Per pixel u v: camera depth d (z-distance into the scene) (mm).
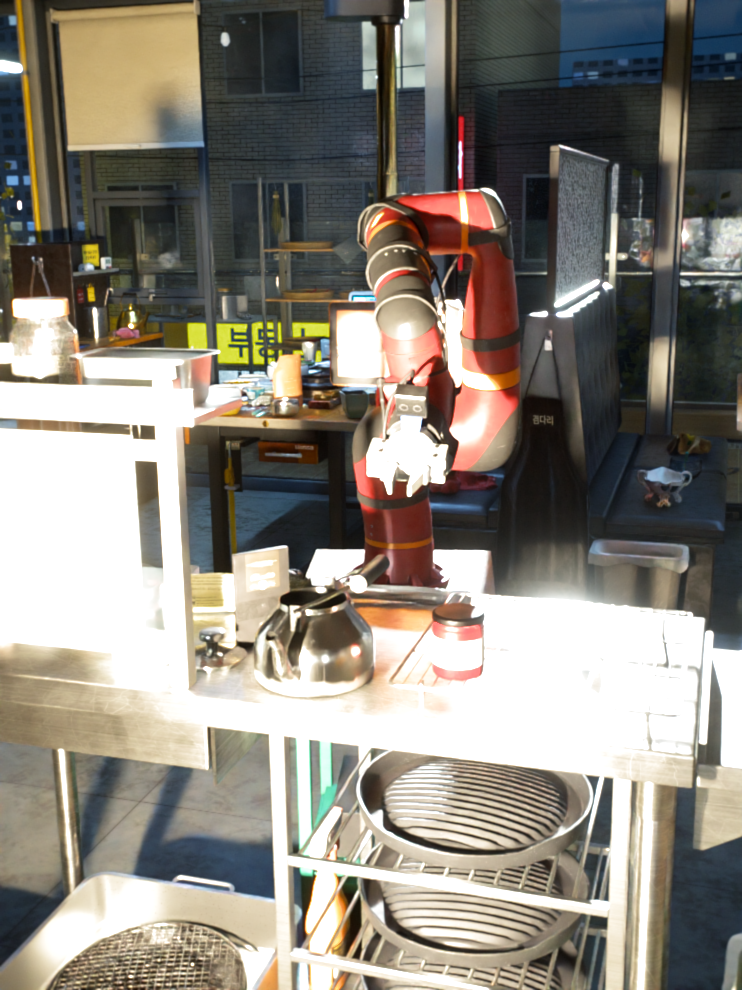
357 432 2188
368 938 1909
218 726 1428
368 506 2258
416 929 1544
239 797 2924
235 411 4186
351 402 4043
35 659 1552
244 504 5816
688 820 2789
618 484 4298
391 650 1565
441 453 1543
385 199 1947
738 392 4521
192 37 5529
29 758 3149
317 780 3004
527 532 3886
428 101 5231
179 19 5527
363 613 1709
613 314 5030
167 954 1959
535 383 3788
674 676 1414
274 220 6969
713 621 4107
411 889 1615
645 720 1341
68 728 1622
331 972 1873
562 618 1678
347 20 4812
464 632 1387
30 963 1876
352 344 2224
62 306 1473
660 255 5096
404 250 1738
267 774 3040
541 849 1459
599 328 4522
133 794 2947
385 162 4873
